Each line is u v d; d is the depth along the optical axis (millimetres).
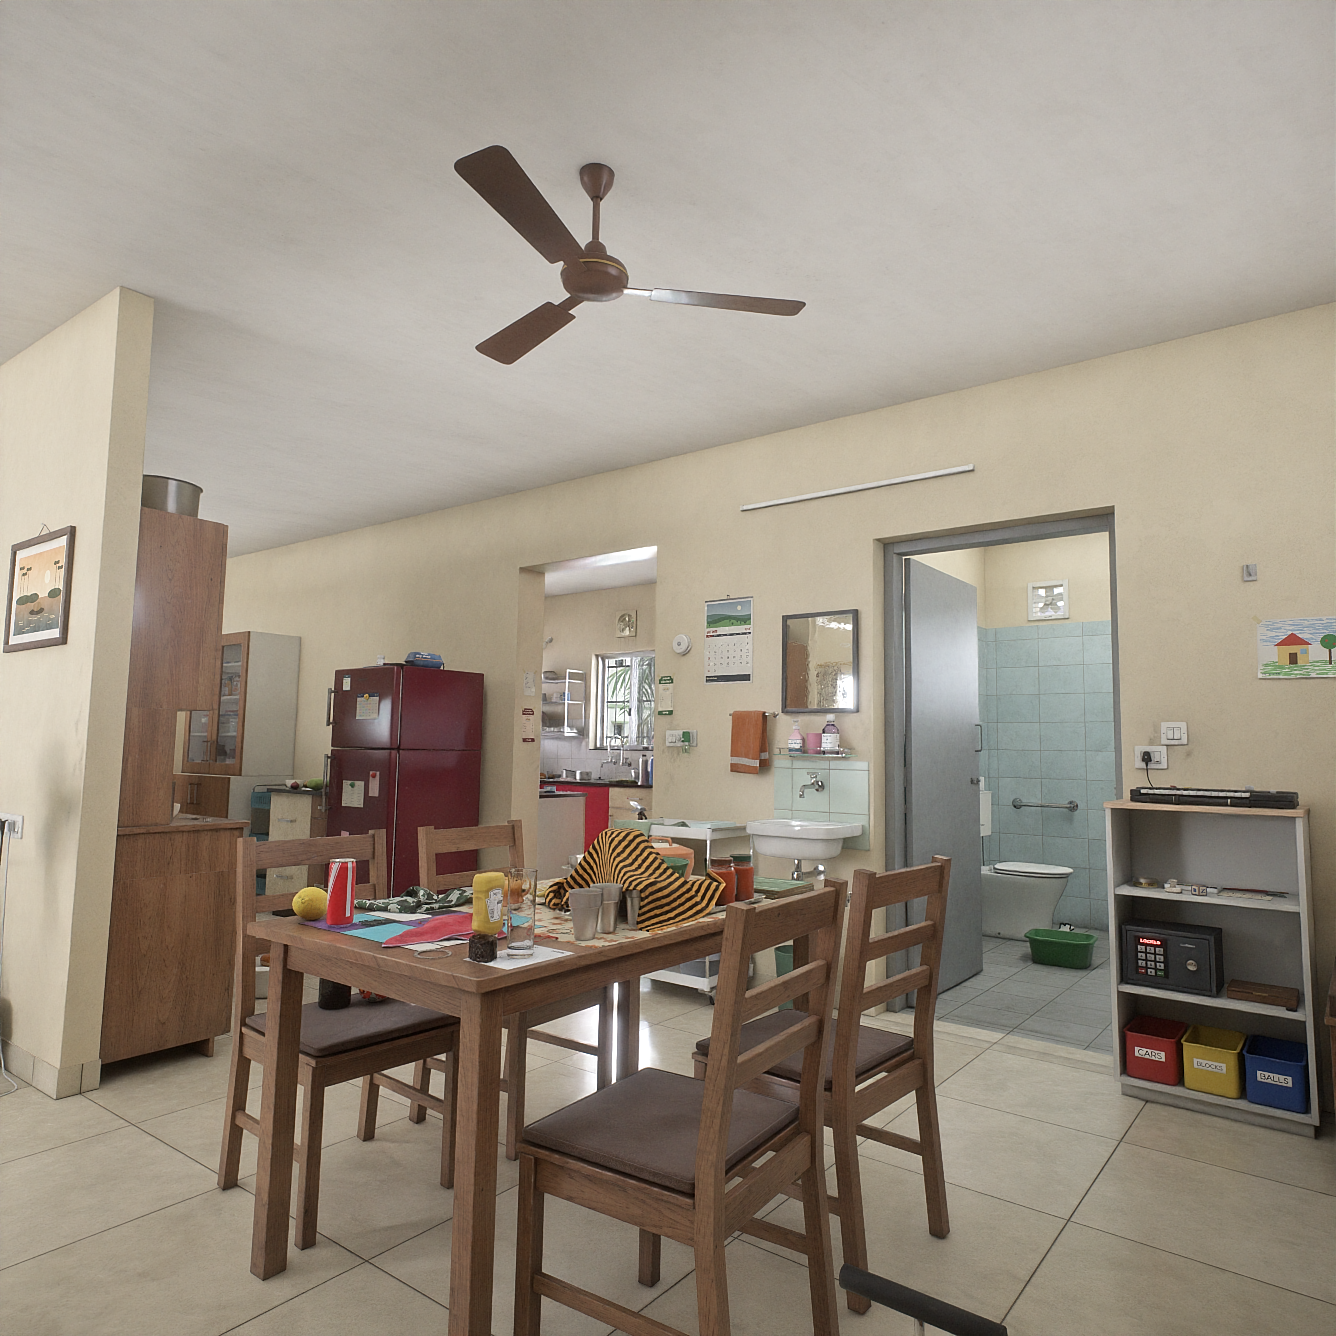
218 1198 2335
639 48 2101
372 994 2488
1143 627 3491
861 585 4224
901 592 4326
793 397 4126
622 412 4341
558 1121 1734
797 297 3224
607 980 1927
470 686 5583
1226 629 3325
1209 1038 3212
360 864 5187
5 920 3374
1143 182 2563
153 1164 2520
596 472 5285
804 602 4400
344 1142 2667
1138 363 3582
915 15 1998
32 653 3443
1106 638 6256
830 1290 1768
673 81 2201
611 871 2171
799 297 3223
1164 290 3148
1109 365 3647
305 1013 2401
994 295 3193
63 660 3258
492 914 1851
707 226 2799
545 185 2610
